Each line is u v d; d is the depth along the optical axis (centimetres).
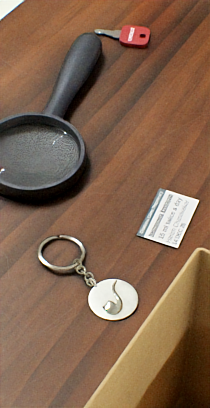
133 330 72.2
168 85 88.4
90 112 86.1
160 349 59.0
